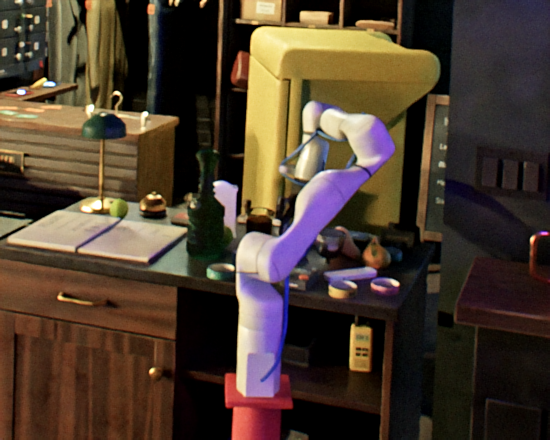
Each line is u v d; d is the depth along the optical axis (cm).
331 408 296.8
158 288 260.6
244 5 579.1
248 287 217.5
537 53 233.8
